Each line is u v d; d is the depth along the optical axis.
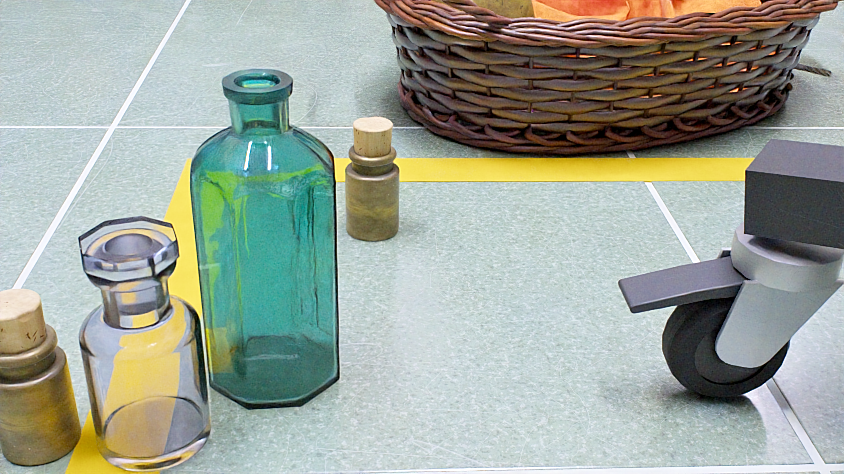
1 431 0.411
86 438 0.433
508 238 0.610
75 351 0.492
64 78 0.852
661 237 0.616
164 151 0.716
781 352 0.453
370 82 0.861
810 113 0.819
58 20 1.007
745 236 0.438
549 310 0.537
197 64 0.894
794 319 0.438
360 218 0.596
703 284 0.437
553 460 0.429
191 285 0.550
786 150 0.430
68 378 0.417
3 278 0.553
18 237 0.596
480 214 0.638
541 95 0.695
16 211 0.626
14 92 0.818
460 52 0.696
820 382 0.484
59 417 0.414
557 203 0.655
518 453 0.432
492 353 0.499
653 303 0.435
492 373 0.484
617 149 0.728
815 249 0.429
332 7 1.077
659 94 0.717
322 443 0.435
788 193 0.408
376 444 0.435
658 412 0.460
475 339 0.510
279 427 0.444
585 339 0.513
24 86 0.832
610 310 0.538
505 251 0.595
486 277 0.567
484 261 0.583
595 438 0.442
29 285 0.547
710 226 0.631
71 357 0.488
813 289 0.423
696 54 0.704
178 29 0.989
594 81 0.692
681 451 0.436
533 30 0.658
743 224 0.449
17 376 0.400
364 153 0.581
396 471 0.420
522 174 0.694
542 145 0.720
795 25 0.753
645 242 0.610
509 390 0.472
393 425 0.447
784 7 0.718
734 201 0.664
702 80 0.725
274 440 0.436
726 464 0.429
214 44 0.948
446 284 0.559
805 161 0.416
